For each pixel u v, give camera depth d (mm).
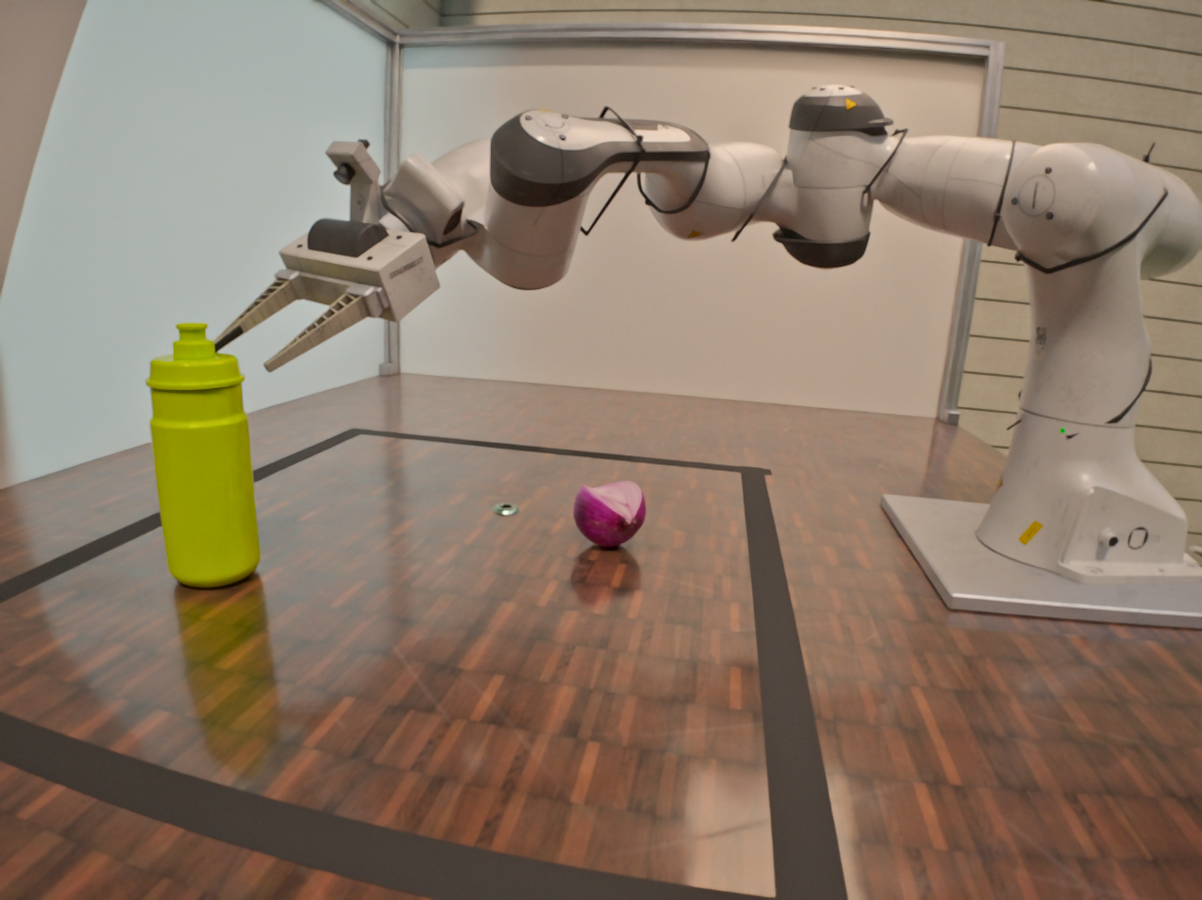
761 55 1334
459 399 1351
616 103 1406
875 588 598
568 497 802
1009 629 528
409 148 1503
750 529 730
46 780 301
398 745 365
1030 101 1777
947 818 325
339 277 582
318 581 550
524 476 873
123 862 263
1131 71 1701
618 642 489
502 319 1565
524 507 759
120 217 821
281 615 492
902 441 1204
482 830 310
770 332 1471
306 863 279
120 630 447
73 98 718
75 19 696
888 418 1418
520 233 633
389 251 568
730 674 455
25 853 255
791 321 1457
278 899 259
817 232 807
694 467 958
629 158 638
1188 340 1846
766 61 1336
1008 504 650
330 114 1263
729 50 1342
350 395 1334
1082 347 576
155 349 912
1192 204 557
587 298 1520
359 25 1306
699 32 1323
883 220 1374
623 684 438
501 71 1428
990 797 340
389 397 1334
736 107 1369
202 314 999
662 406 1397
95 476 762
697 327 1495
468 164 664
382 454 934
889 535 732
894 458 1076
